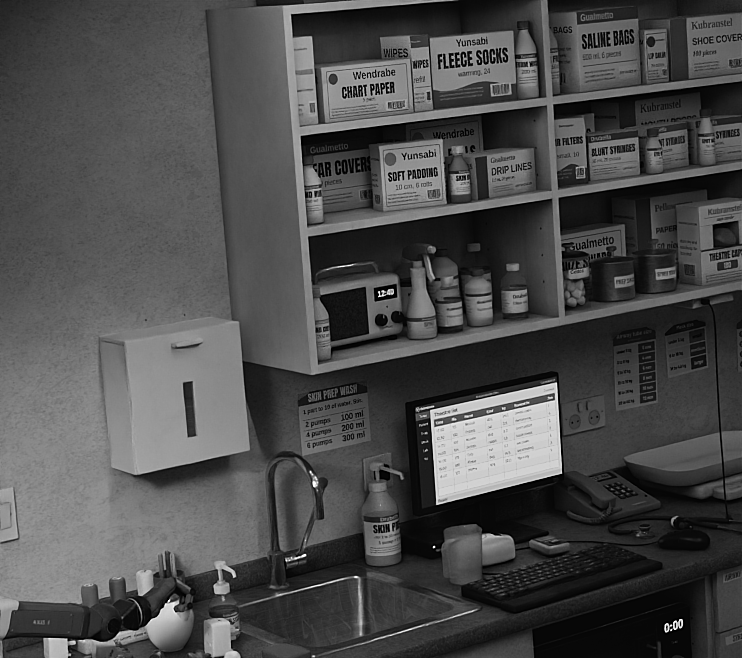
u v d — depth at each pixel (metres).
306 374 5.007
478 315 4.965
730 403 5.825
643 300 5.176
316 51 4.923
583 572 4.811
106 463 4.723
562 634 4.848
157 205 4.731
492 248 5.189
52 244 4.591
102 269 4.668
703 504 5.403
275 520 4.896
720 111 5.483
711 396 5.781
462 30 5.150
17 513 4.609
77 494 4.689
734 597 5.011
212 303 4.839
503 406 5.202
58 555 4.677
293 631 4.895
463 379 5.280
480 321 4.967
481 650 4.580
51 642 4.496
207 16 4.746
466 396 5.133
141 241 4.717
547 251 5.017
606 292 5.184
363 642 4.486
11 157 4.515
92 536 4.721
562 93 5.032
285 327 4.684
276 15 4.514
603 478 5.477
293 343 4.667
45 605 4.079
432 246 4.806
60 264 4.607
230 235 4.815
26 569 4.635
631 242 5.417
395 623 4.895
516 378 5.378
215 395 4.721
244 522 4.949
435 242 5.177
